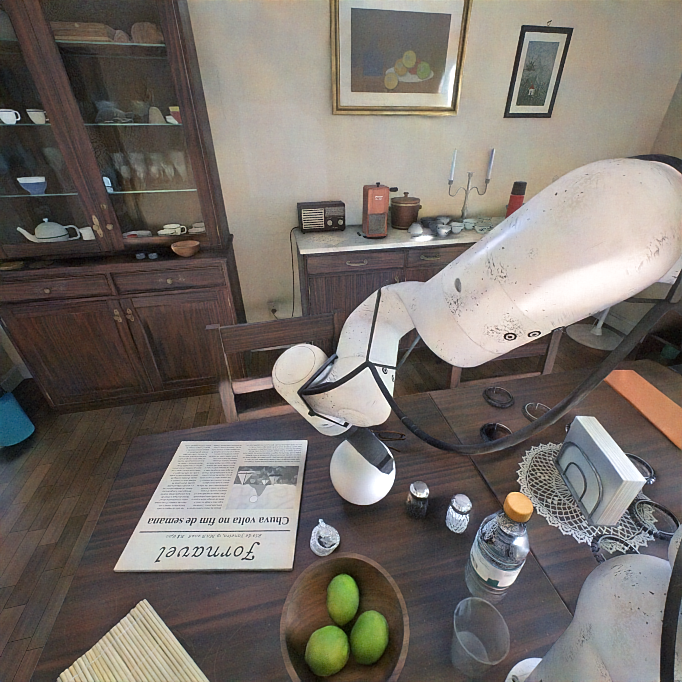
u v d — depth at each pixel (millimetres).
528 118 2097
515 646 470
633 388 938
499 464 728
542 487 681
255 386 1028
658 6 1938
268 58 1689
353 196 2111
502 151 2165
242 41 1637
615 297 192
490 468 720
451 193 2233
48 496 1507
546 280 197
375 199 1777
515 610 505
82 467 1638
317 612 493
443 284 255
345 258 1811
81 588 533
